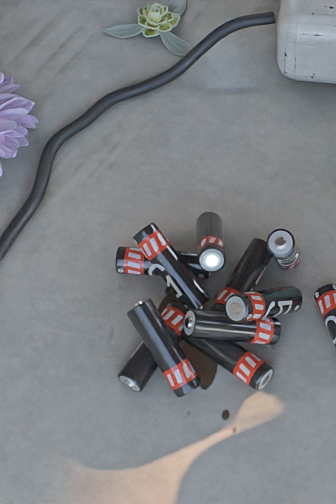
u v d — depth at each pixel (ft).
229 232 1.927
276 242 1.729
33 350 1.796
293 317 1.838
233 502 1.665
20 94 2.083
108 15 2.196
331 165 2.009
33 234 1.916
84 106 2.071
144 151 2.018
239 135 2.042
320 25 1.940
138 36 2.168
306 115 2.071
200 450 1.709
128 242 1.911
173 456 1.703
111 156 2.010
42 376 1.772
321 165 2.009
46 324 1.822
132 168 1.997
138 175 1.989
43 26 2.176
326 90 2.105
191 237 1.920
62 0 2.215
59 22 2.183
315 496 1.673
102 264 1.887
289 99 2.091
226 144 2.031
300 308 1.848
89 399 1.752
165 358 1.714
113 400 1.751
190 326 1.709
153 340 1.711
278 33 1.973
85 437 1.717
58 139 2.002
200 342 1.766
